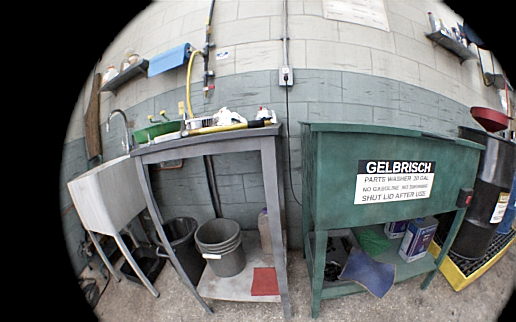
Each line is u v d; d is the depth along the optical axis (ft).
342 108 3.056
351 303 2.686
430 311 2.060
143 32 1.668
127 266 2.683
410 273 2.342
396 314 2.257
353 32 2.384
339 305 2.678
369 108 3.067
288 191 3.653
